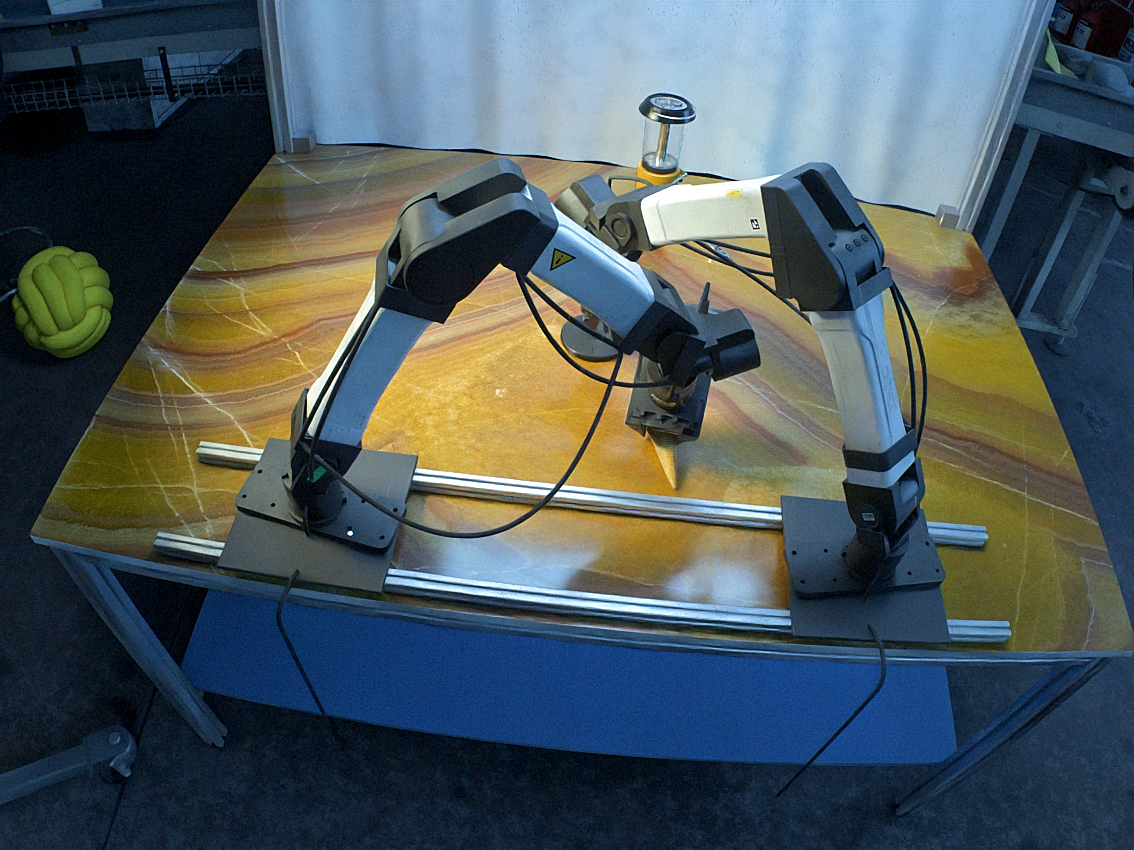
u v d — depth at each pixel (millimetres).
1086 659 886
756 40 1313
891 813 1419
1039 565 937
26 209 2705
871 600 861
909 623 841
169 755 1388
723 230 781
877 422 752
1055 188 3480
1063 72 1736
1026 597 901
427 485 945
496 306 1204
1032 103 1654
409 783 1421
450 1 1312
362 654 1357
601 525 942
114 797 1304
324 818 1351
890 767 1491
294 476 825
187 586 1663
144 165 2937
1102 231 2146
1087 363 2488
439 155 1521
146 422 994
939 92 1342
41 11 1999
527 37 1357
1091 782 1445
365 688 1313
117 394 1025
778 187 679
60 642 1516
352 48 1390
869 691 1369
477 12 1326
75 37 1832
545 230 653
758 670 1392
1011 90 1256
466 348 1135
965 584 912
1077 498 1023
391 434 1014
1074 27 4097
